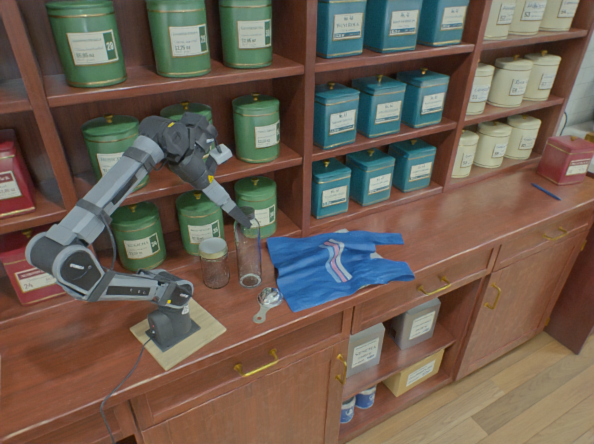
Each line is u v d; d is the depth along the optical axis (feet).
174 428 3.368
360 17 3.509
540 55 5.129
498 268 4.803
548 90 5.206
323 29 3.463
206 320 3.259
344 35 3.512
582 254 6.169
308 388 4.097
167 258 3.839
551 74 5.075
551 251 5.296
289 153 3.869
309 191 4.015
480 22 4.052
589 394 6.069
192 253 3.859
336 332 3.866
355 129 4.012
